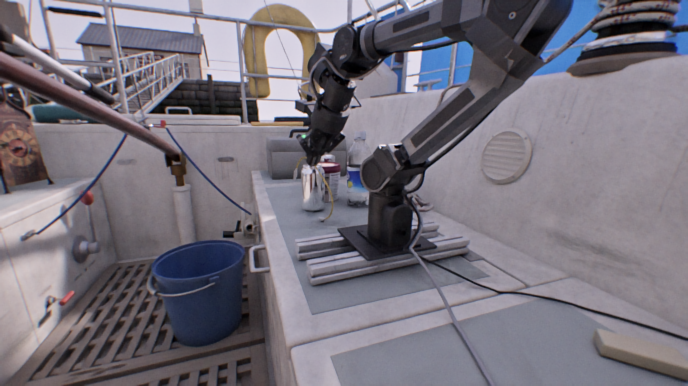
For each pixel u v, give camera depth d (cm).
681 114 38.6
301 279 45.5
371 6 142.3
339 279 44.8
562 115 52.7
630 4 45.0
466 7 33.4
